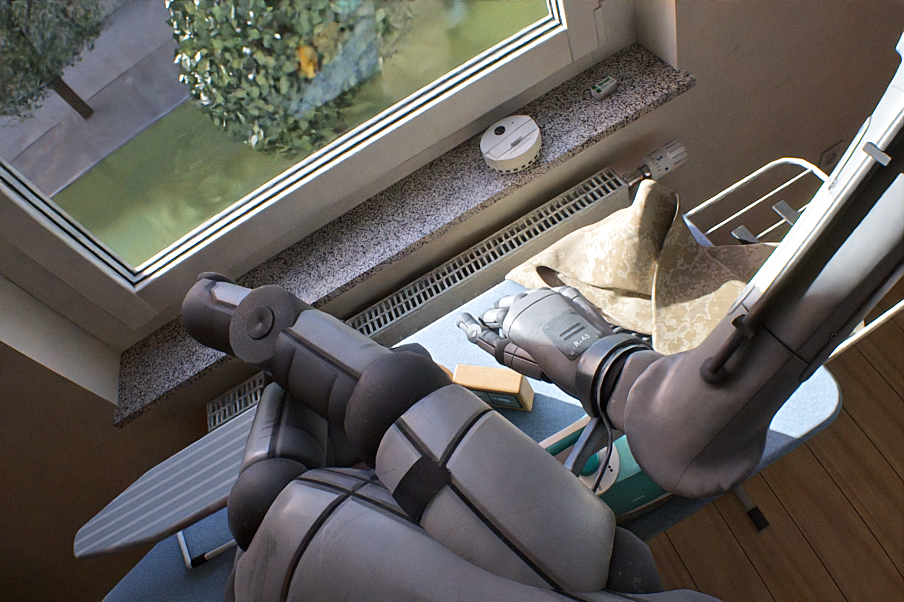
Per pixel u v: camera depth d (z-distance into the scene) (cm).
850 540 110.4
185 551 68.1
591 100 95.4
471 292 95.9
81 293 89.1
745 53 95.4
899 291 135.3
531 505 7.2
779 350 23.2
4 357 78.4
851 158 20.1
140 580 69.0
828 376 53.3
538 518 7.1
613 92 94.5
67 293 89.9
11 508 104.4
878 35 106.0
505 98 96.1
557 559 6.8
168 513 61.3
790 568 112.4
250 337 10.5
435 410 8.5
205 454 64.3
